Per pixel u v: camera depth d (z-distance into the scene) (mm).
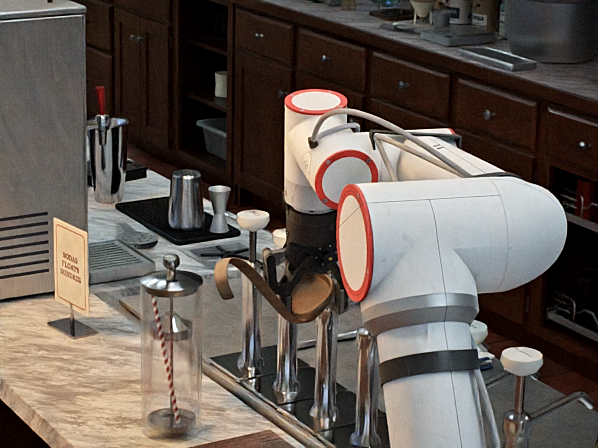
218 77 7071
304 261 2161
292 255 2163
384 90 5703
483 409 2590
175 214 3369
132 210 3506
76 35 2906
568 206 5053
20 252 2958
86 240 2757
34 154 2923
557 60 5196
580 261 5201
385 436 2390
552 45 5165
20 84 2876
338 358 2791
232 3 6618
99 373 2658
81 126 2956
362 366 2332
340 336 2863
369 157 1972
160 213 3496
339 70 5941
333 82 6025
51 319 2894
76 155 2965
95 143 3546
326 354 2428
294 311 2237
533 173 5054
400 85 5558
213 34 7192
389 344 1580
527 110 5029
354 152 1965
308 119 2057
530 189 1636
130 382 2624
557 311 5098
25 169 2922
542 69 5128
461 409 1551
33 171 2930
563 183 5082
